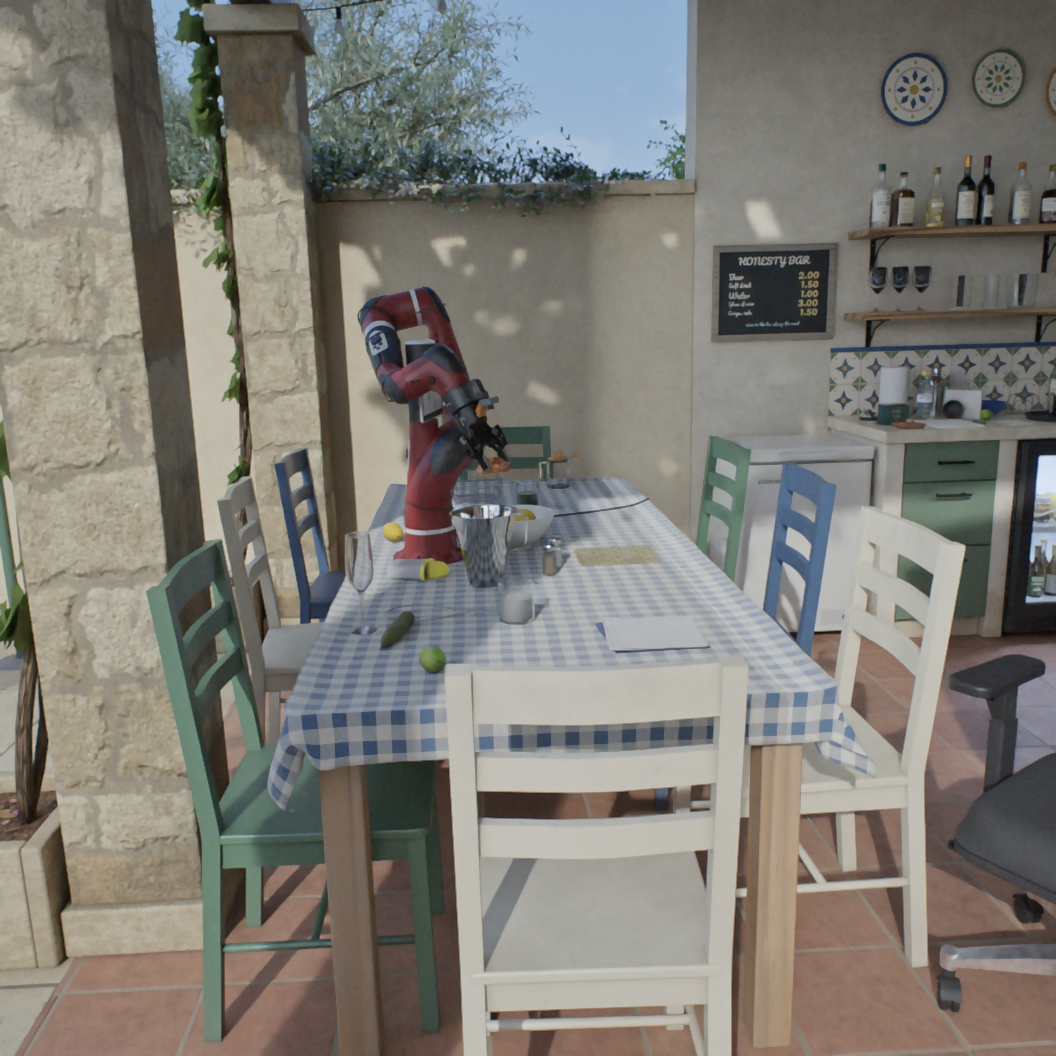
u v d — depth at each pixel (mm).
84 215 1839
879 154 4245
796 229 4297
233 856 1818
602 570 2495
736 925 2214
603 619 2057
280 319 3975
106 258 1857
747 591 4064
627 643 1906
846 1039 1858
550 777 1297
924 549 1979
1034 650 3935
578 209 4230
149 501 1963
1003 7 4140
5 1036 1926
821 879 2030
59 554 1977
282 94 3790
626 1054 1836
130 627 2019
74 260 1855
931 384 4308
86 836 2116
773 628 1973
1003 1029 1872
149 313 1939
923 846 1993
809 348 4415
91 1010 1993
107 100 1797
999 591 4057
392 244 4221
